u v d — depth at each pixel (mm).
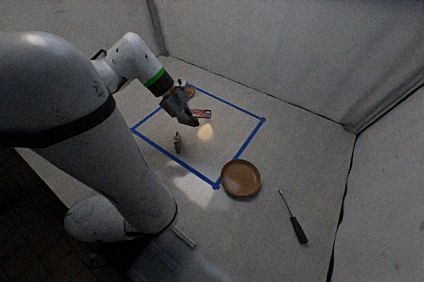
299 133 937
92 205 420
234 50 1050
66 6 827
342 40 719
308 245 612
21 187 1630
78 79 142
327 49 775
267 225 650
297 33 797
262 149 866
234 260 580
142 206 310
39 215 1482
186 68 1320
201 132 926
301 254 595
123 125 211
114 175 220
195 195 714
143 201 305
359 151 819
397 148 583
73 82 138
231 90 1162
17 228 1417
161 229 411
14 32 121
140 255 583
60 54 129
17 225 1431
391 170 561
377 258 439
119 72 484
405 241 393
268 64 984
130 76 508
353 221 596
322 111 1007
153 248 580
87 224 396
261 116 1013
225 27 981
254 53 986
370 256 460
